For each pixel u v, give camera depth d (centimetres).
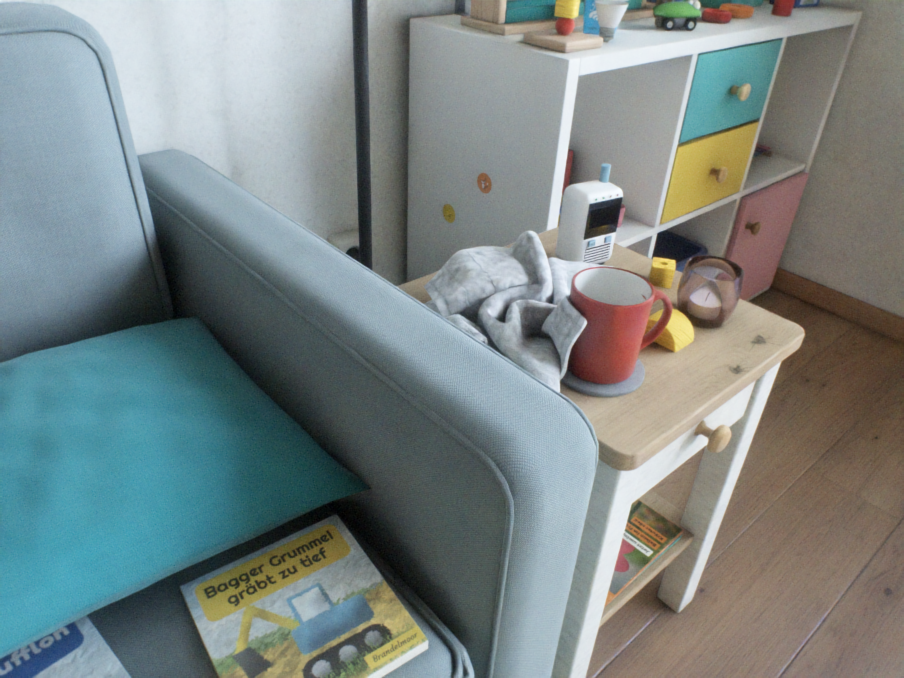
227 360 75.9
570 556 60.9
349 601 59.1
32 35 69.1
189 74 105.2
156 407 64.3
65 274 77.0
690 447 79.1
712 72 129.3
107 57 74.5
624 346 68.4
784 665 103.0
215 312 82.7
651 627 107.2
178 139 108.4
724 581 115.1
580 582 76.7
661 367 75.2
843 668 103.0
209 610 57.7
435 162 132.2
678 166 136.2
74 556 52.5
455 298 74.5
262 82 113.5
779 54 144.0
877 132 169.7
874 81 166.6
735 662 103.0
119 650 54.8
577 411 58.0
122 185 78.7
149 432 61.3
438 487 56.3
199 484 58.8
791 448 143.6
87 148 74.2
